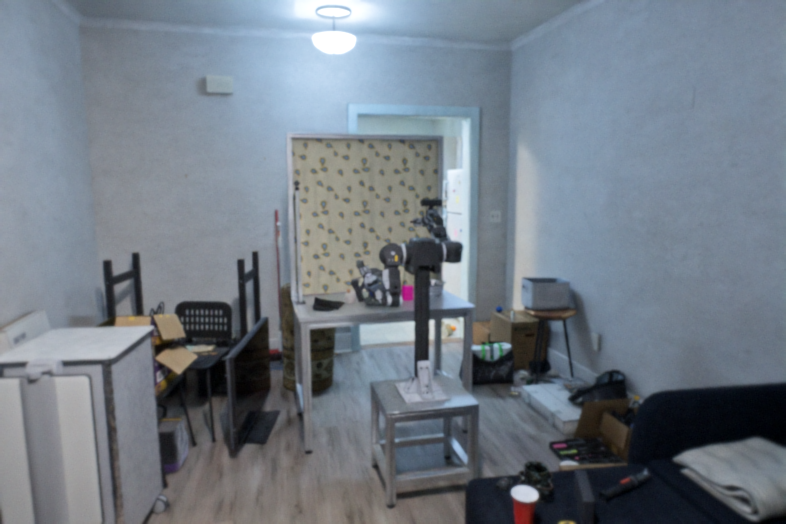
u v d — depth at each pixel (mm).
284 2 3675
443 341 5114
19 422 1860
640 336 3304
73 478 1906
